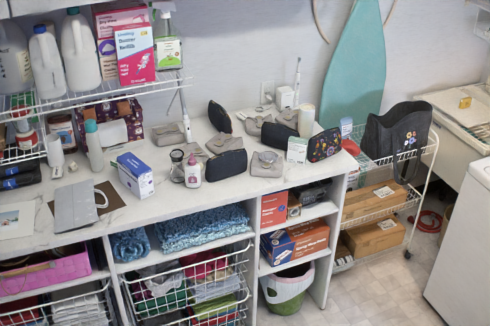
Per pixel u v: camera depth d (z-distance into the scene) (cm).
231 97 225.9
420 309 250.4
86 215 163.3
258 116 217.3
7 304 181.5
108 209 169.9
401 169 306.7
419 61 263.0
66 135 191.7
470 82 290.9
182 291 204.5
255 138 210.5
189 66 208.6
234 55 214.8
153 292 192.8
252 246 202.1
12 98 180.5
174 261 212.3
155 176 186.6
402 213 315.8
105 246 169.0
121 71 167.0
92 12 166.5
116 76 174.6
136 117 196.8
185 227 187.9
